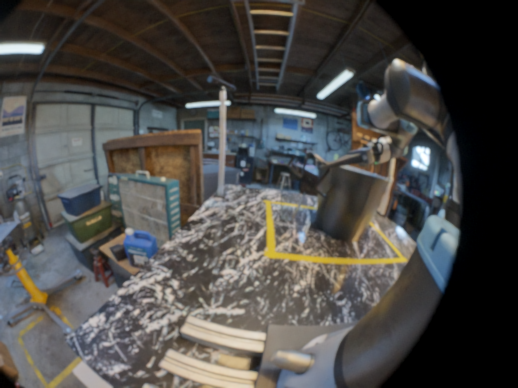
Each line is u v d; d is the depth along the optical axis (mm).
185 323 169
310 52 1029
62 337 443
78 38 700
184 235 438
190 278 284
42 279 851
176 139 1122
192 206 1254
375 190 230
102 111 2375
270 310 197
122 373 86
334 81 1070
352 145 747
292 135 3867
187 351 139
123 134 3063
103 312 180
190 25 984
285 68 1551
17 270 414
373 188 233
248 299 228
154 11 682
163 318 193
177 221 959
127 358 112
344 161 245
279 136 3897
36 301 544
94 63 1401
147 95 3554
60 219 1918
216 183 1899
